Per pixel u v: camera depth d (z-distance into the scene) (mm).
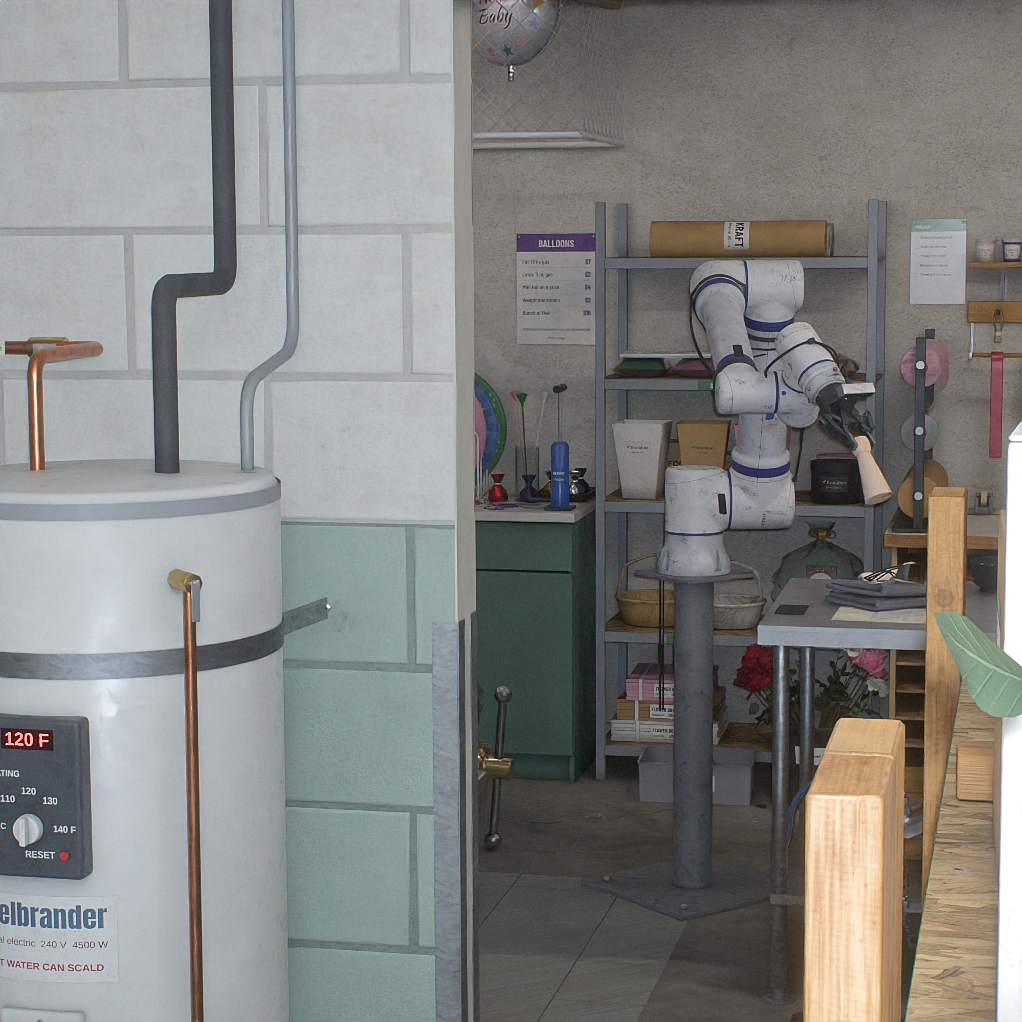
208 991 3197
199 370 3576
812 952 1114
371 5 3447
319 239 3508
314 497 3556
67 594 3071
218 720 3170
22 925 3137
